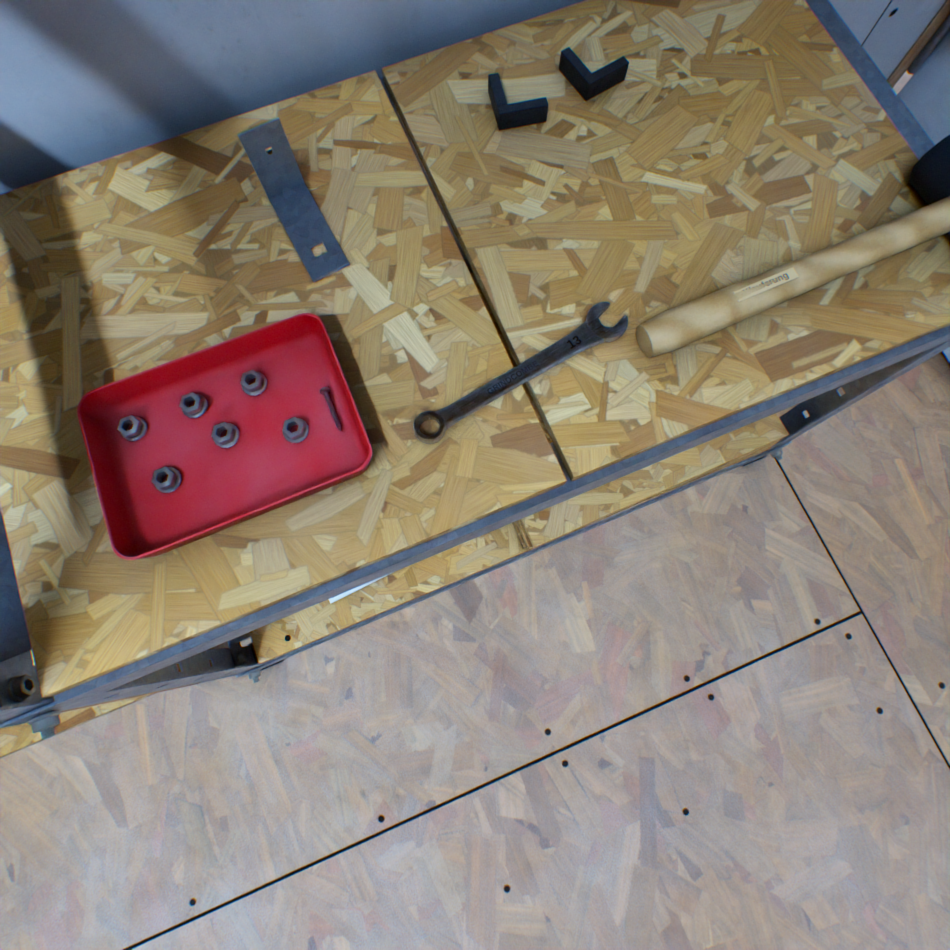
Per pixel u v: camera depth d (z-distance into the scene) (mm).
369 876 748
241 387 410
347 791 773
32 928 735
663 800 769
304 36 454
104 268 436
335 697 802
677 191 451
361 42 476
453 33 500
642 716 794
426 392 411
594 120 468
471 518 389
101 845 758
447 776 777
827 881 745
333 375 410
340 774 778
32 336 423
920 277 432
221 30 427
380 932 733
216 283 433
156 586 378
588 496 726
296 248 438
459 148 462
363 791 773
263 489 391
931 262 435
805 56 483
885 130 465
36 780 777
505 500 392
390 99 488
